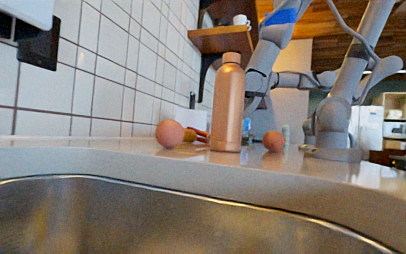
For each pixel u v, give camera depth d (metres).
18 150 0.262
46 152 0.287
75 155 0.306
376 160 3.205
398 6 2.358
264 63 0.542
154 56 0.789
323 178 0.204
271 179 0.223
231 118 0.433
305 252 0.202
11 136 0.377
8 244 0.252
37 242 0.278
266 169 0.231
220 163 0.251
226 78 0.436
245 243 0.223
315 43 3.390
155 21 0.780
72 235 0.296
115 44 0.601
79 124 0.508
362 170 0.293
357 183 0.188
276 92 3.354
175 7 0.917
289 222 0.210
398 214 0.150
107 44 0.573
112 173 0.297
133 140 0.591
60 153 0.298
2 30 0.347
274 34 0.532
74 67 0.488
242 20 1.093
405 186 0.192
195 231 0.243
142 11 0.708
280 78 0.858
